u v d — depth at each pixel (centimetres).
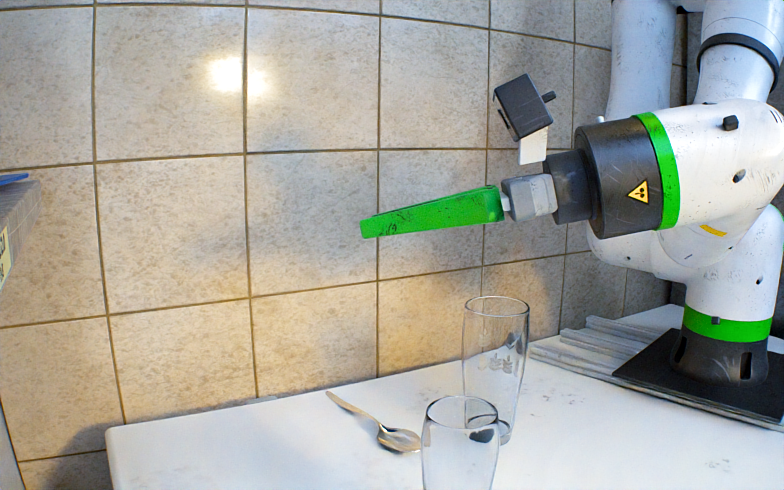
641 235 79.3
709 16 65.0
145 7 64.7
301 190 80.5
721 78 60.0
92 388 70.3
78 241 66.4
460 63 89.2
